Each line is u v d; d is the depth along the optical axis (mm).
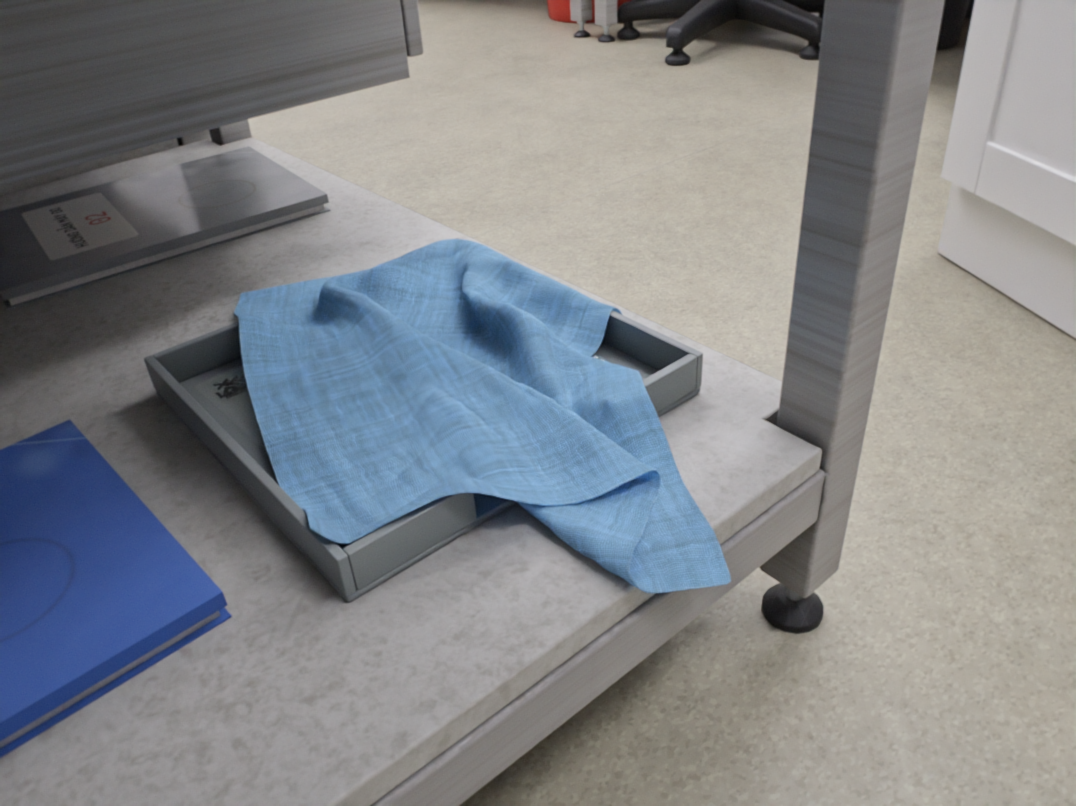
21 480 490
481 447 488
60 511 465
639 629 438
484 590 426
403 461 494
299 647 402
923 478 733
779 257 1097
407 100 1801
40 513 465
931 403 821
